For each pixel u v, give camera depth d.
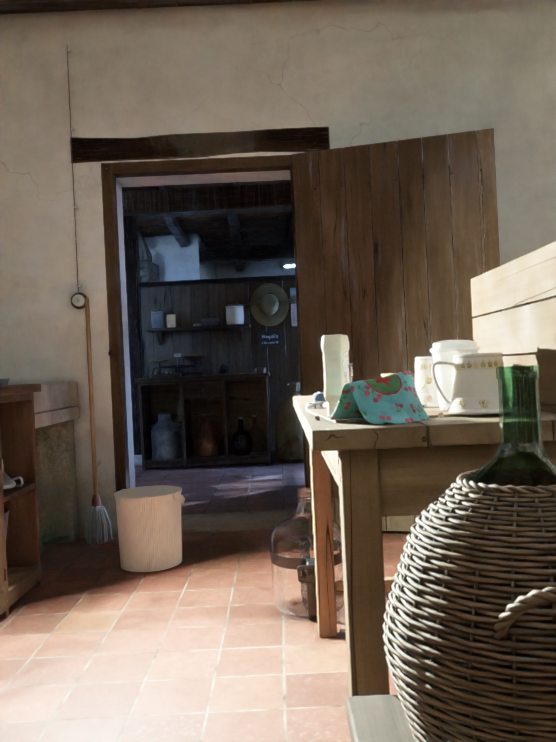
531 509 0.689
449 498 0.758
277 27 3.773
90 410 3.661
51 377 3.762
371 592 1.061
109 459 3.761
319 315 3.615
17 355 3.762
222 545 3.457
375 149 3.532
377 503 1.062
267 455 6.296
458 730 0.665
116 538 3.712
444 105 3.774
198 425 6.720
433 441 1.017
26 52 3.765
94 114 3.767
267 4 3.773
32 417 2.897
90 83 3.767
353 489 1.062
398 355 3.513
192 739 1.637
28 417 2.897
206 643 2.214
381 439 1.017
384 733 0.880
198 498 4.788
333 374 1.207
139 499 3.029
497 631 0.640
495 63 3.777
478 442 1.018
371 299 3.545
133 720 1.741
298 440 6.325
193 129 3.769
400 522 3.518
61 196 3.765
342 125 3.773
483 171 3.398
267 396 6.283
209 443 6.375
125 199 6.708
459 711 0.657
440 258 3.455
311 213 3.621
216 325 6.579
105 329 3.762
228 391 6.670
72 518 3.650
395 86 3.774
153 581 2.907
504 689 0.631
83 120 3.767
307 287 3.630
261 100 3.772
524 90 3.778
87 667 2.073
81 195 3.764
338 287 3.588
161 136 3.760
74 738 1.667
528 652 0.629
